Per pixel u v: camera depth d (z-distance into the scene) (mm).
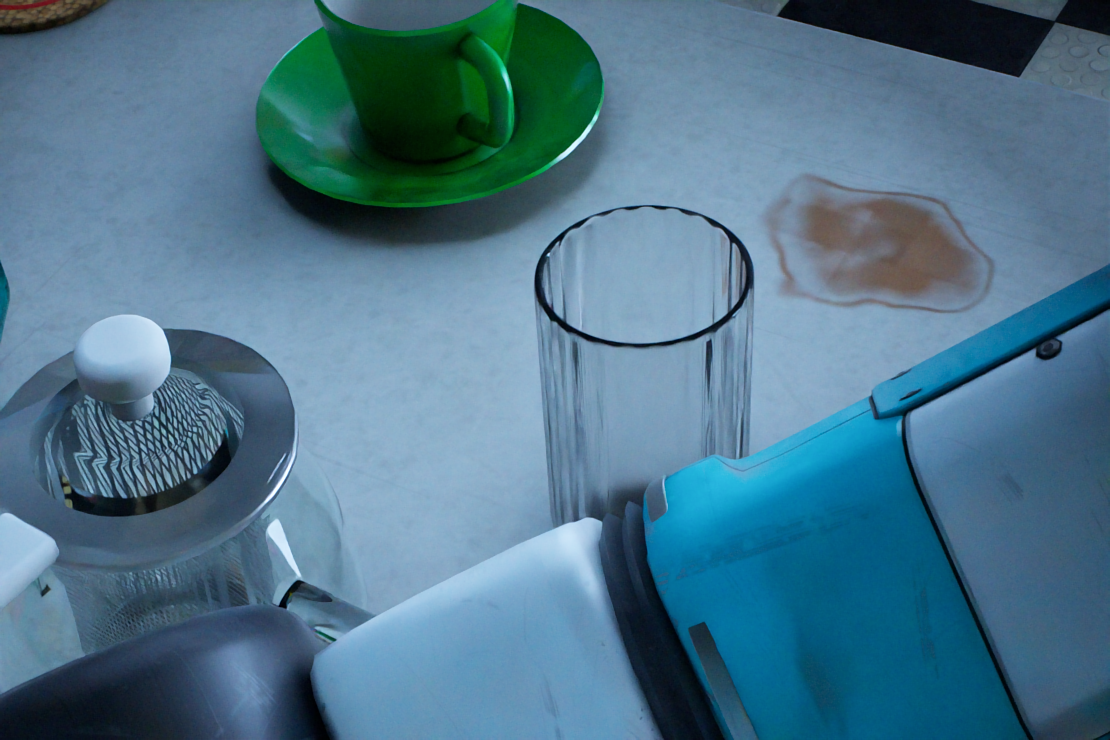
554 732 357
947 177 850
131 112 928
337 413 793
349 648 365
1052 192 838
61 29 976
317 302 835
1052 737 355
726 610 355
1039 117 869
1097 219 825
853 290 811
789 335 798
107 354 595
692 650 357
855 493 351
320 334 822
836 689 357
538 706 357
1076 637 350
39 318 844
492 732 357
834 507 352
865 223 836
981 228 828
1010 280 807
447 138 865
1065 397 343
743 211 847
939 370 369
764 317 806
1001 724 355
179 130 916
